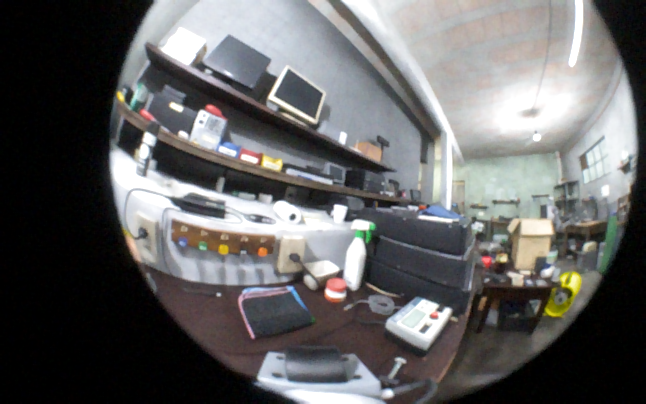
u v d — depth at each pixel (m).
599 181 1.074
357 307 0.322
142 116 0.199
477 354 0.375
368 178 1.279
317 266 0.456
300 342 0.155
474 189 4.450
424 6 1.113
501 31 1.087
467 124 2.928
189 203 0.229
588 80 0.880
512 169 3.866
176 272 0.126
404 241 0.471
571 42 0.694
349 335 0.209
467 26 1.183
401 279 0.416
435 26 1.286
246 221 0.362
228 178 0.690
